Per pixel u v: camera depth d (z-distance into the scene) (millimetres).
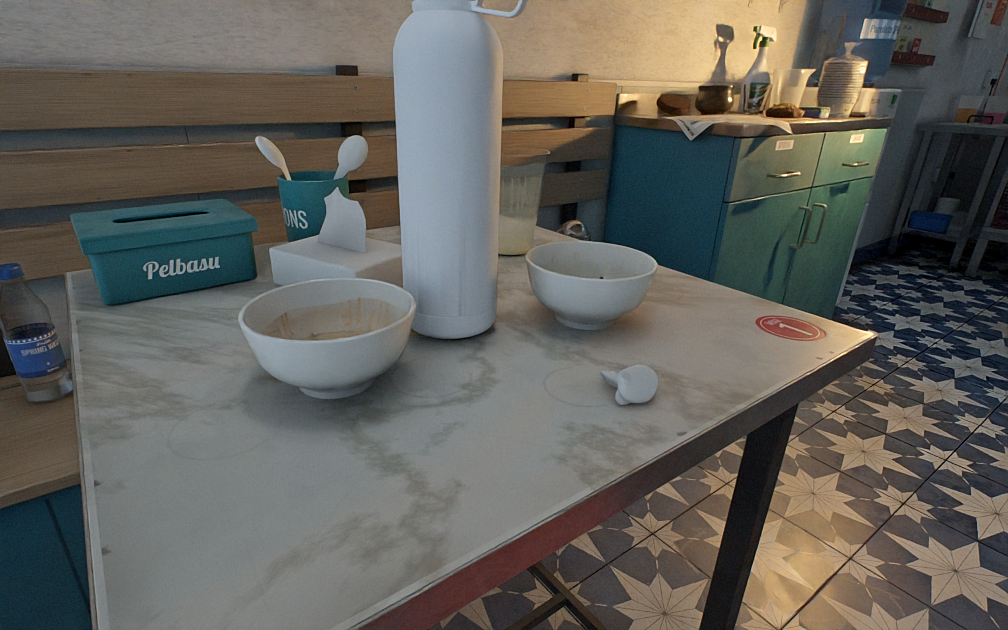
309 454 329
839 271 2044
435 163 412
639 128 1615
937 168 3524
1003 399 1850
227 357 440
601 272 558
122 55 944
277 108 1065
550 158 1515
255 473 312
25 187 884
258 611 232
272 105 1058
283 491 299
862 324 2414
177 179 1006
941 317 2508
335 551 262
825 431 1656
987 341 2278
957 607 1101
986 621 1073
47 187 900
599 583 1136
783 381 423
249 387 398
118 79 908
